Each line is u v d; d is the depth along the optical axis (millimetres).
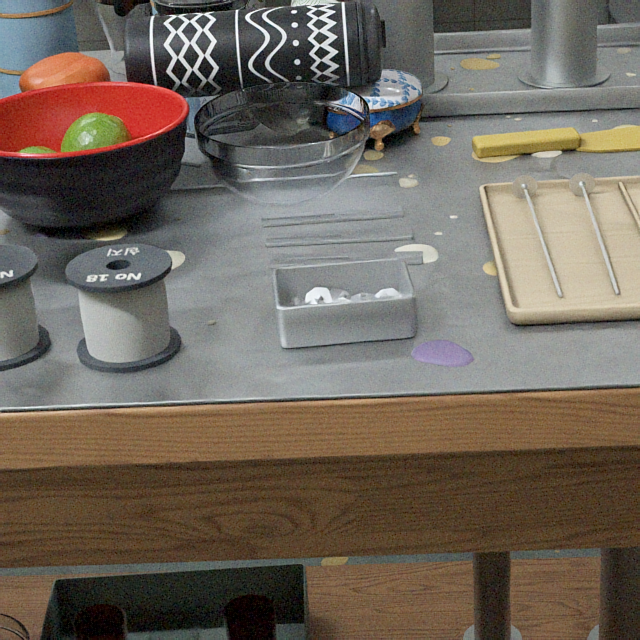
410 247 1080
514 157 1240
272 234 1115
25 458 915
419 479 967
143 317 929
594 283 1002
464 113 1343
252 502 979
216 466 967
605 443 899
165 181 1142
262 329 978
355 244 1096
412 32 1377
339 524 984
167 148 1124
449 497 973
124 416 900
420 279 1034
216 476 970
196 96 1253
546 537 985
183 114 1142
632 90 1326
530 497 971
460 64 1479
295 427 900
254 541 992
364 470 965
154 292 930
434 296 1008
